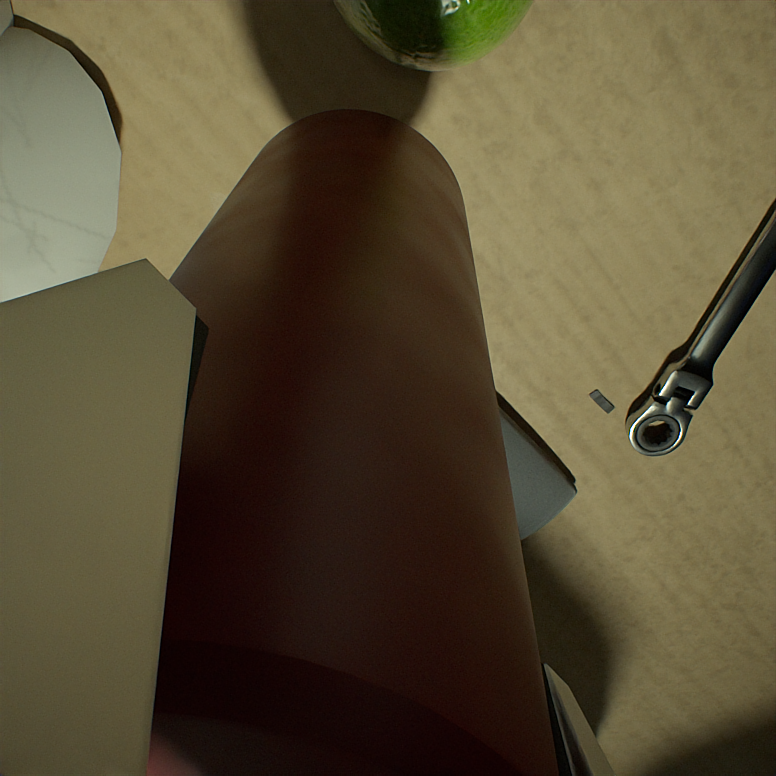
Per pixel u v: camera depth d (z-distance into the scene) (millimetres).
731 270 250
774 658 338
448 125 231
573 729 80
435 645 51
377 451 65
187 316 57
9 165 213
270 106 230
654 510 300
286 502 55
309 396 68
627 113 227
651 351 266
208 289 90
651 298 256
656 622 330
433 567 57
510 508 80
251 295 85
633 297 256
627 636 335
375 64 223
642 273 252
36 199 219
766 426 279
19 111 213
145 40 222
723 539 306
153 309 52
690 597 322
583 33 217
